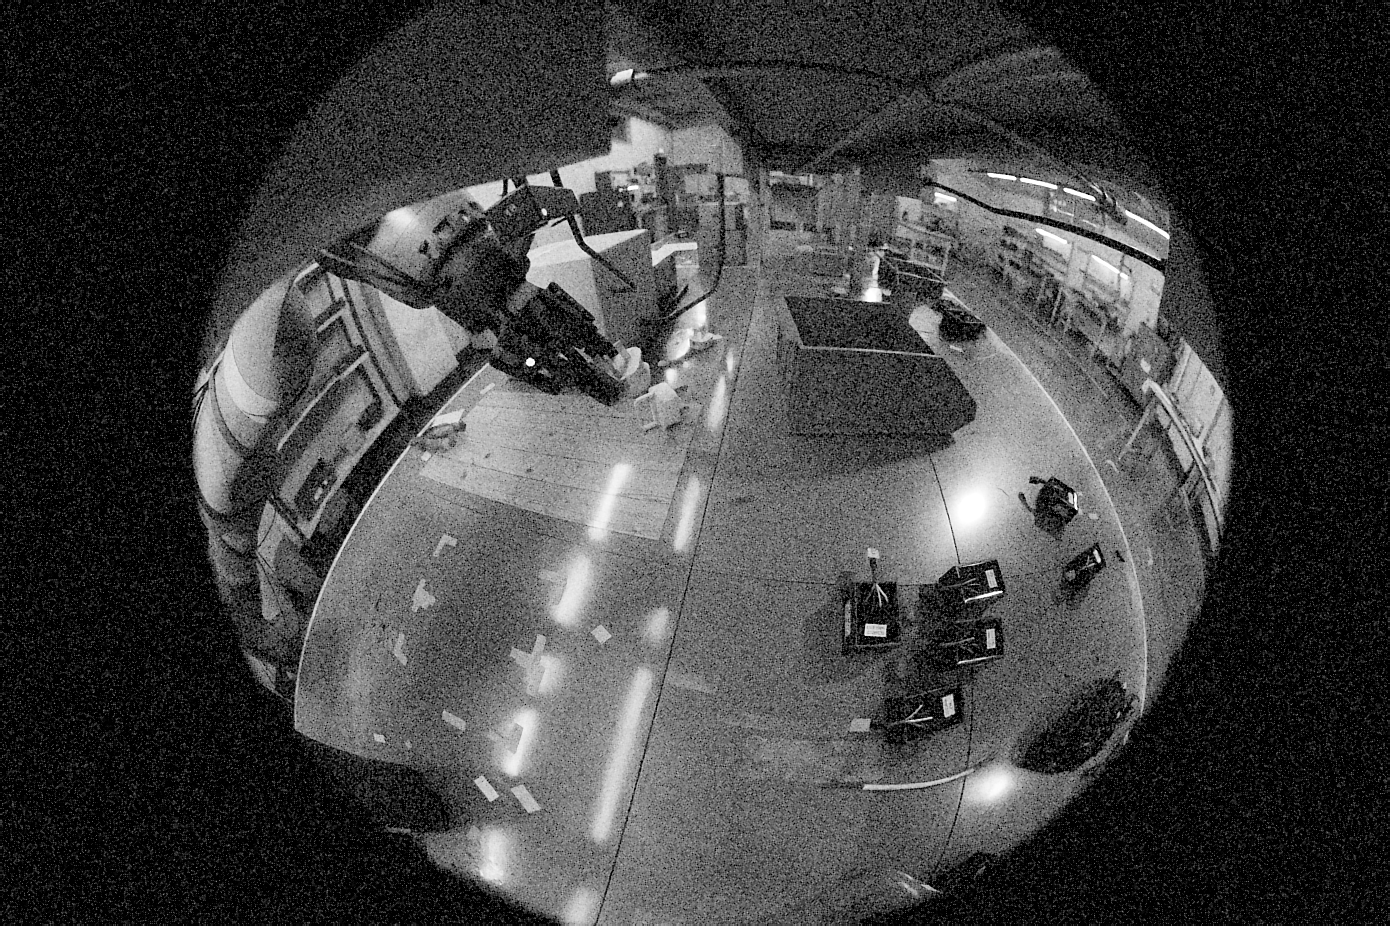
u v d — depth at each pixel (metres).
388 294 0.143
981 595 0.240
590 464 0.457
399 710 0.149
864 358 0.389
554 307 0.236
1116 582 0.181
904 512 0.373
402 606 0.263
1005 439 0.452
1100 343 2.640
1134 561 0.599
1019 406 0.522
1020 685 0.165
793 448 0.469
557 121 0.058
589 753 0.183
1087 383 2.037
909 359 0.386
